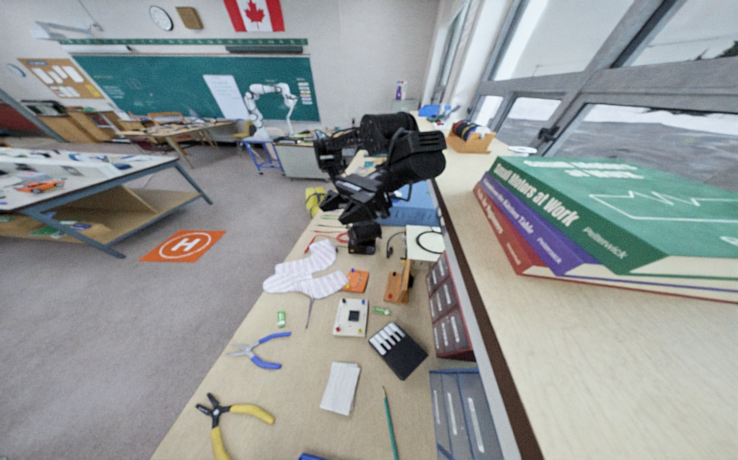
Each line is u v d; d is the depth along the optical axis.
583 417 0.102
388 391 0.383
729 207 0.147
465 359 0.399
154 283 1.477
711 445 0.094
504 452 0.152
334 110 3.900
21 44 3.589
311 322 0.494
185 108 4.194
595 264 0.134
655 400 0.108
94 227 1.573
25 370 1.018
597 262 0.134
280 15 2.906
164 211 1.946
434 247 0.630
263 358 0.426
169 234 1.964
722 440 0.096
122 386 0.970
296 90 3.681
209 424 0.342
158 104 4.189
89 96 4.216
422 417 0.354
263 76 3.559
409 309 0.527
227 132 4.547
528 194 0.200
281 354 0.433
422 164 0.237
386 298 0.541
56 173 1.547
